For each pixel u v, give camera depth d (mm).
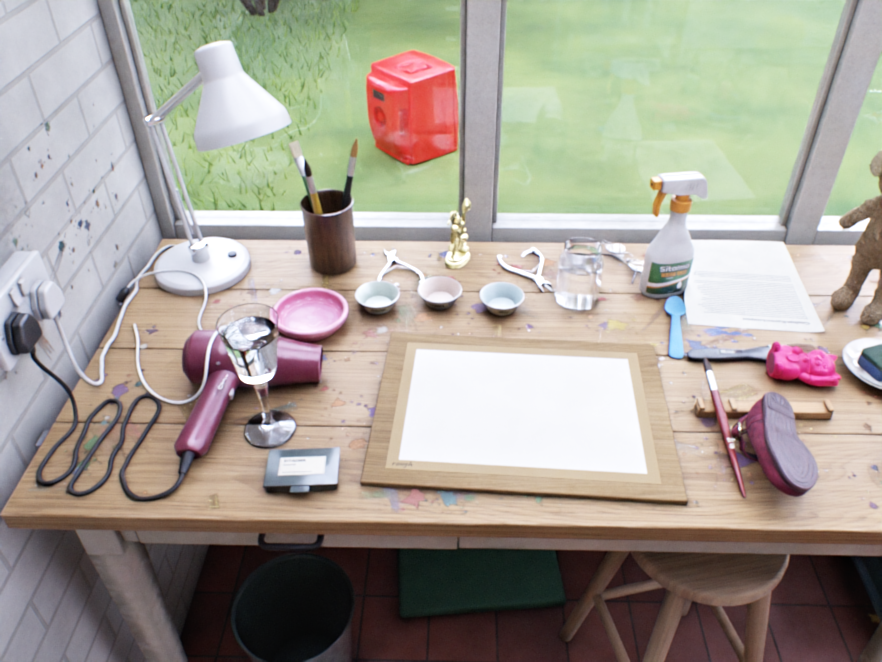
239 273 1346
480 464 1002
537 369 1148
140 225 1435
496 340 1203
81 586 1227
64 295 1163
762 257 1399
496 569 1768
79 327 1210
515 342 1199
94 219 1255
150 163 1437
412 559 1790
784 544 1038
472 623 1691
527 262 1393
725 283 1335
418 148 3400
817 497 968
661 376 1149
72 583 1198
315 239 1315
